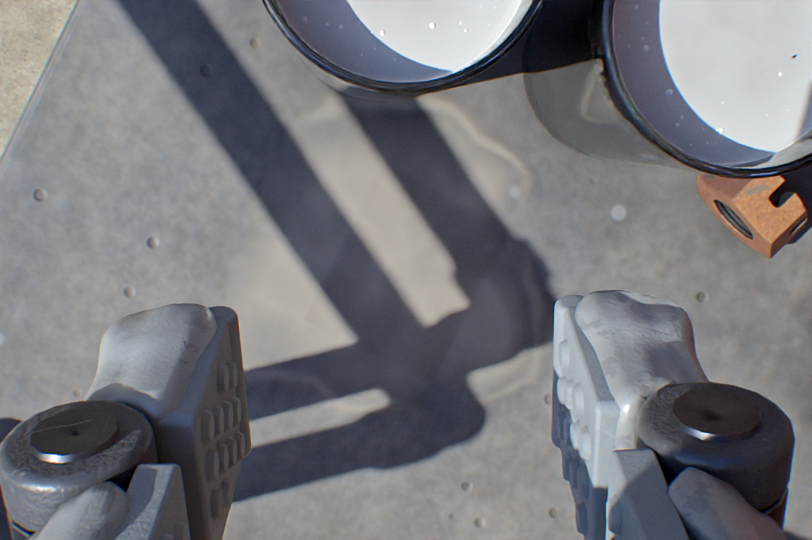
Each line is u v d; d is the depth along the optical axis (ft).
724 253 1.327
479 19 0.907
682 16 0.918
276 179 1.281
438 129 1.288
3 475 0.305
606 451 0.336
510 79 1.288
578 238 1.313
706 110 0.927
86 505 0.291
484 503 1.337
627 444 0.333
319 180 1.282
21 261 1.270
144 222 1.276
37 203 1.265
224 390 0.365
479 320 1.311
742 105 0.929
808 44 0.928
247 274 1.290
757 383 1.346
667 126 0.926
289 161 1.280
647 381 0.335
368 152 1.283
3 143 4.123
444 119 1.288
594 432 0.334
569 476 0.371
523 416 1.330
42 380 1.286
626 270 1.321
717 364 1.340
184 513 0.314
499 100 1.290
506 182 1.300
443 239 1.302
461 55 0.909
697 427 0.309
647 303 0.379
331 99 1.276
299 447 1.315
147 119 1.264
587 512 0.352
